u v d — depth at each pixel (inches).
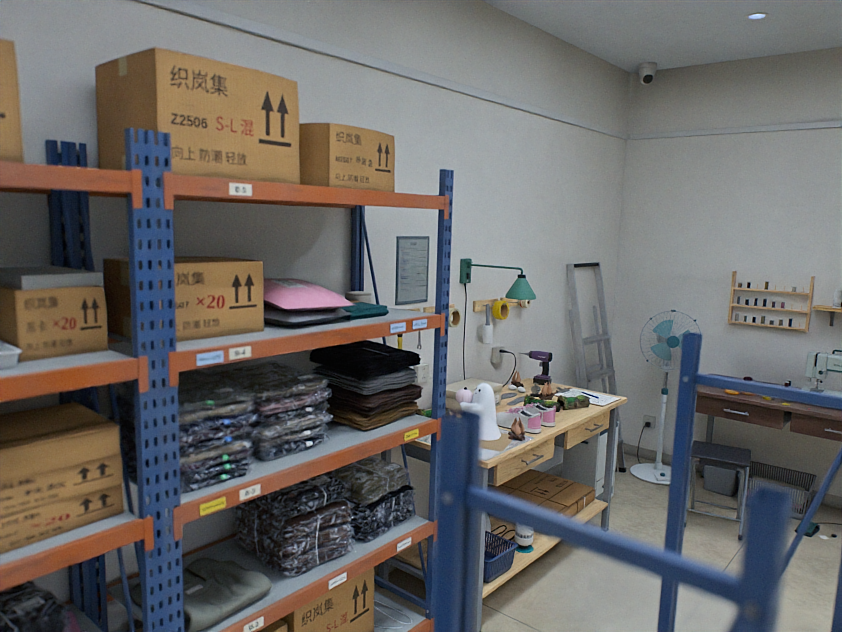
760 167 168.75
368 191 83.67
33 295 59.89
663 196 185.42
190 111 67.64
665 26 143.70
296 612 88.41
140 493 64.99
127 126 69.28
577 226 173.45
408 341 125.17
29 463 58.60
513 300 151.56
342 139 85.55
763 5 128.58
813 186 161.54
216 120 69.95
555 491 145.04
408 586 123.78
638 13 135.52
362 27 106.83
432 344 131.05
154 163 61.56
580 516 139.75
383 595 112.35
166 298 64.07
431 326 97.00
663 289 187.89
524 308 157.21
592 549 29.31
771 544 23.89
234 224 92.58
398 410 99.02
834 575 132.18
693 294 182.61
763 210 169.24
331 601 93.52
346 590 95.90
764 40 152.09
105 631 82.74
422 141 121.54
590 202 177.68
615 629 112.36
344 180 86.69
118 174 59.10
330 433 92.93
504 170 143.67
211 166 70.14
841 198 158.01
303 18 97.60
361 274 110.51
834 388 162.69
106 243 79.14
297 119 78.00
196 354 67.34
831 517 159.15
